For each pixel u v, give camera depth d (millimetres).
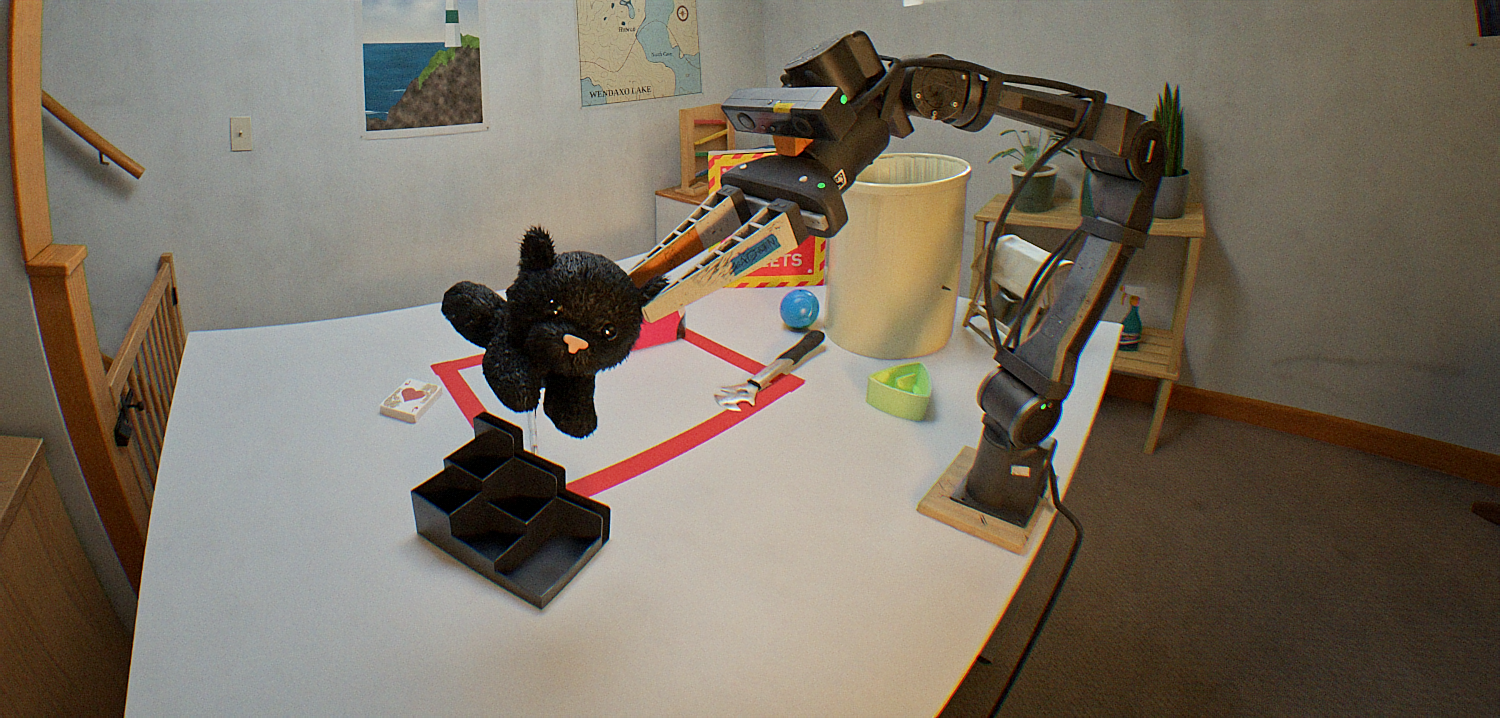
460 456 486
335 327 943
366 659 243
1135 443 632
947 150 1731
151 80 1527
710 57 2503
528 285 325
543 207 2044
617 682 218
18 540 360
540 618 299
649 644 254
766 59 2673
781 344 764
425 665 242
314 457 542
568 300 303
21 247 624
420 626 288
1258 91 646
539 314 308
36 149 726
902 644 178
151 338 1090
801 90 359
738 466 487
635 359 796
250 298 1553
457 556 380
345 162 1761
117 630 457
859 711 136
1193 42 866
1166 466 498
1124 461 603
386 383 747
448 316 416
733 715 165
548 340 286
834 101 322
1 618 240
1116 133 293
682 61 2422
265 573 329
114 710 303
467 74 1985
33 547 383
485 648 264
